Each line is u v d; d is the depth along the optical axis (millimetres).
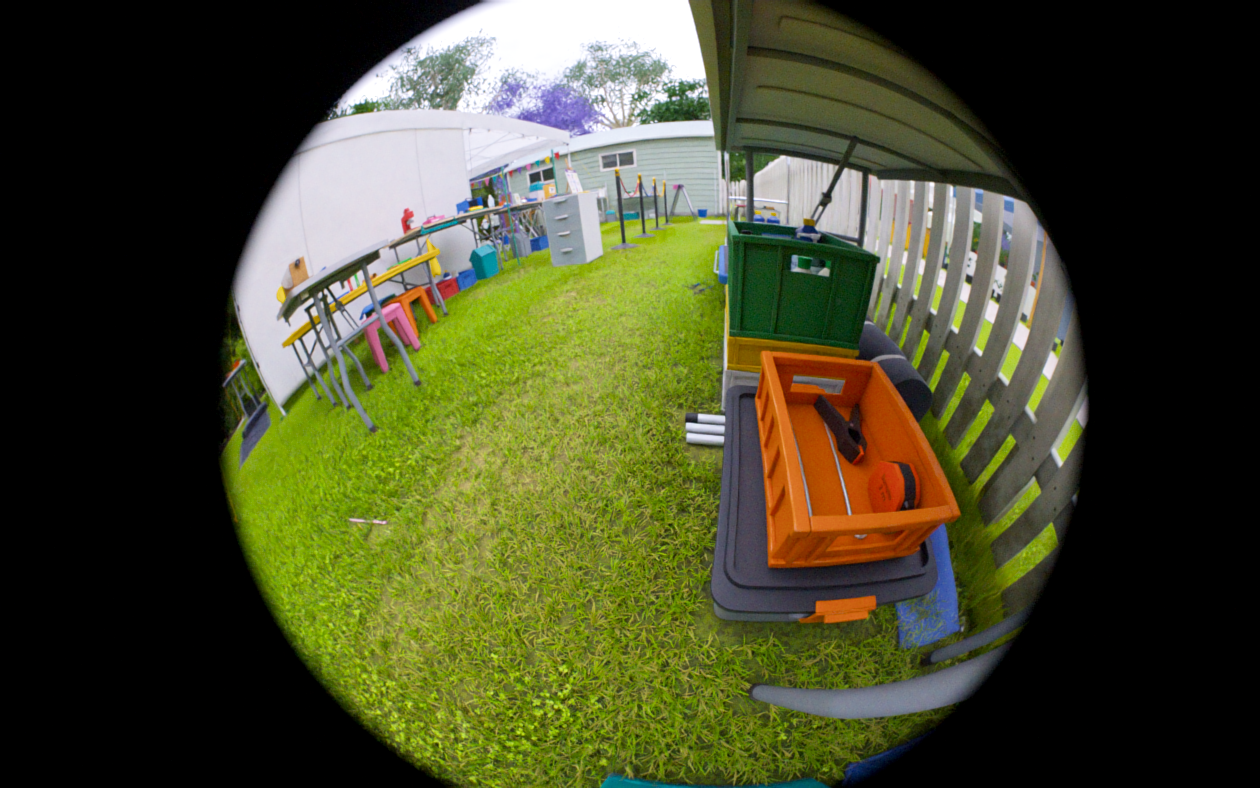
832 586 224
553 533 481
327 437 725
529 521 524
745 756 168
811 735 170
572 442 687
